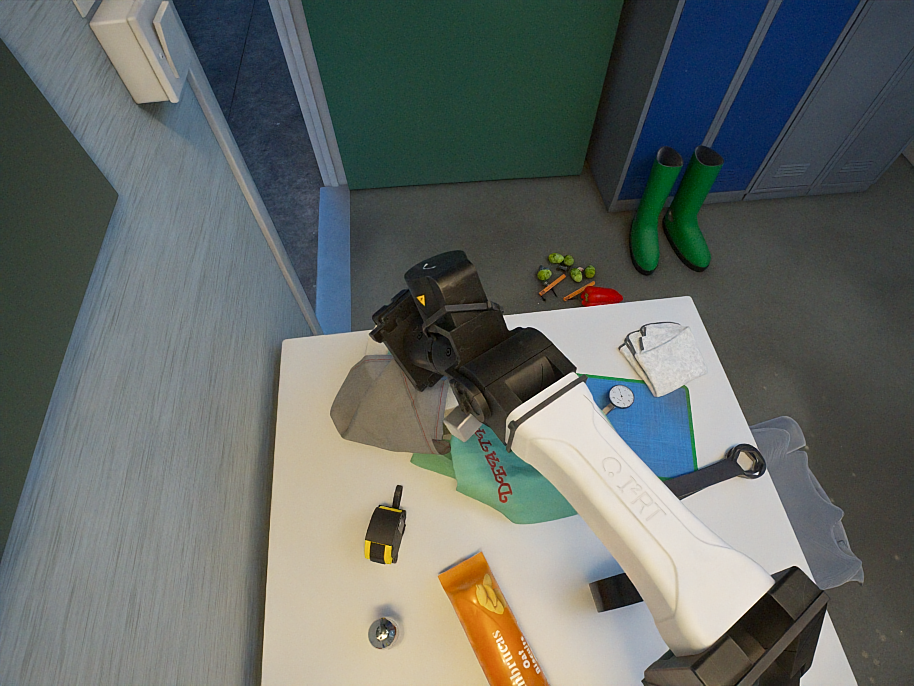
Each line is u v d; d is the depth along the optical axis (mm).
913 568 1314
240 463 664
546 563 663
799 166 1905
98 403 394
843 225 1984
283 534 683
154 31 457
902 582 1296
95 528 373
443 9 1503
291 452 744
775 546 671
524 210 2023
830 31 1433
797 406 1569
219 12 2921
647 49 1521
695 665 250
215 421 604
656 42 1461
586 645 612
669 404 779
